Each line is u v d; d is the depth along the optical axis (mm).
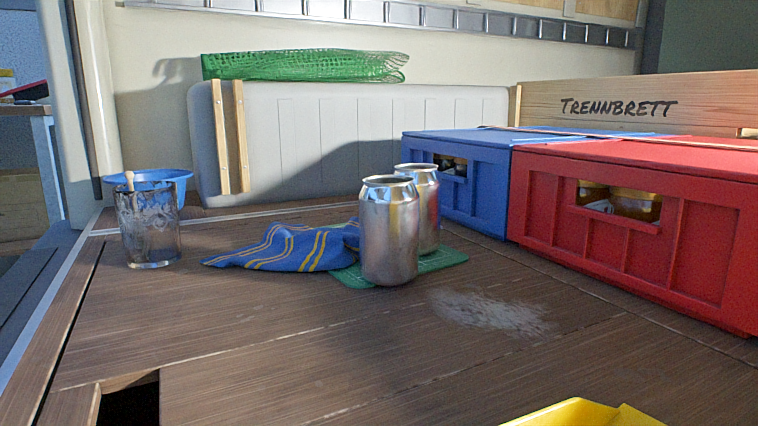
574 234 505
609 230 463
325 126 894
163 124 953
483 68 1322
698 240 383
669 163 393
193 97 786
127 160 932
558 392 298
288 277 499
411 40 1193
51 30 756
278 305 430
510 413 278
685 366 326
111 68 890
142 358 339
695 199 374
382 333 377
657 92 783
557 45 1442
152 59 921
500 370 324
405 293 457
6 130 1806
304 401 291
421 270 511
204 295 452
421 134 769
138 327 386
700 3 1311
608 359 336
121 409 552
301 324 393
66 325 388
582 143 582
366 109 928
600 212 466
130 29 892
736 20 1232
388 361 336
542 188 542
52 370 324
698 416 273
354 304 432
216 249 595
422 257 554
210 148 804
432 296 449
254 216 768
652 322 396
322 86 883
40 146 1404
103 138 822
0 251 1443
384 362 335
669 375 315
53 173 1436
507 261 548
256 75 847
